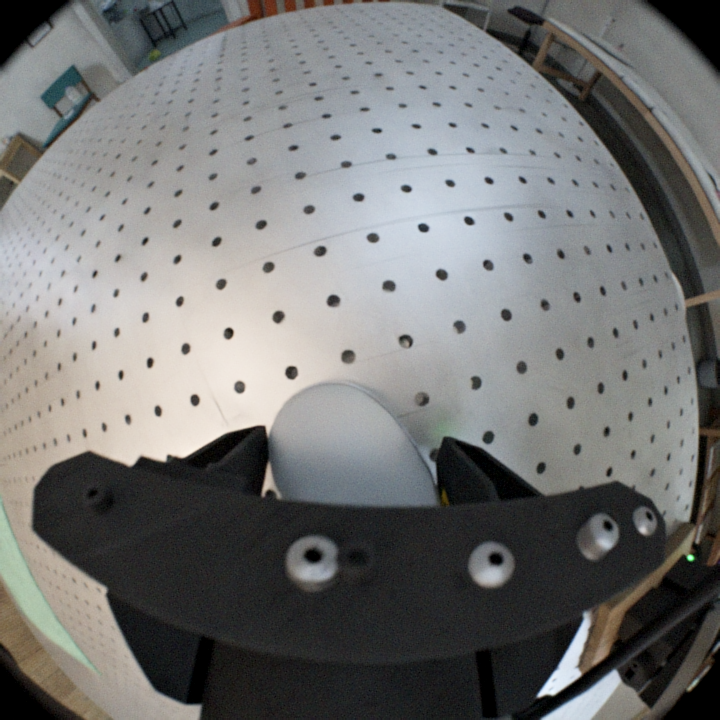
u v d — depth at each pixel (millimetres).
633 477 111
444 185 126
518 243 122
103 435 120
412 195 125
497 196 125
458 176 126
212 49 150
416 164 127
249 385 120
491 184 129
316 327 121
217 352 122
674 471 109
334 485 85
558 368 117
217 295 124
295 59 140
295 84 136
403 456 92
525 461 115
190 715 95
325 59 139
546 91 134
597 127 1012
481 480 67
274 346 121
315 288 123
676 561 84
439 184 126
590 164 127
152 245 127
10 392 125
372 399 105
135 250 128
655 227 947
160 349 122
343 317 121
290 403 102
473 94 132
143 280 129
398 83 134
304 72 138
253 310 123
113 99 153
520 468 115
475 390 118
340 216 125
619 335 118
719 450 686
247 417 119
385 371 119
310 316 122
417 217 124
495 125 129
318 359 120
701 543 670
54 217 137
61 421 121
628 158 991
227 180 129
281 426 97
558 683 94
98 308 126
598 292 120
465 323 120
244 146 131
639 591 86
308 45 142
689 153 304
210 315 123
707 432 725
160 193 130
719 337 743
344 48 140
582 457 114
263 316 122
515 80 135
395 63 137
